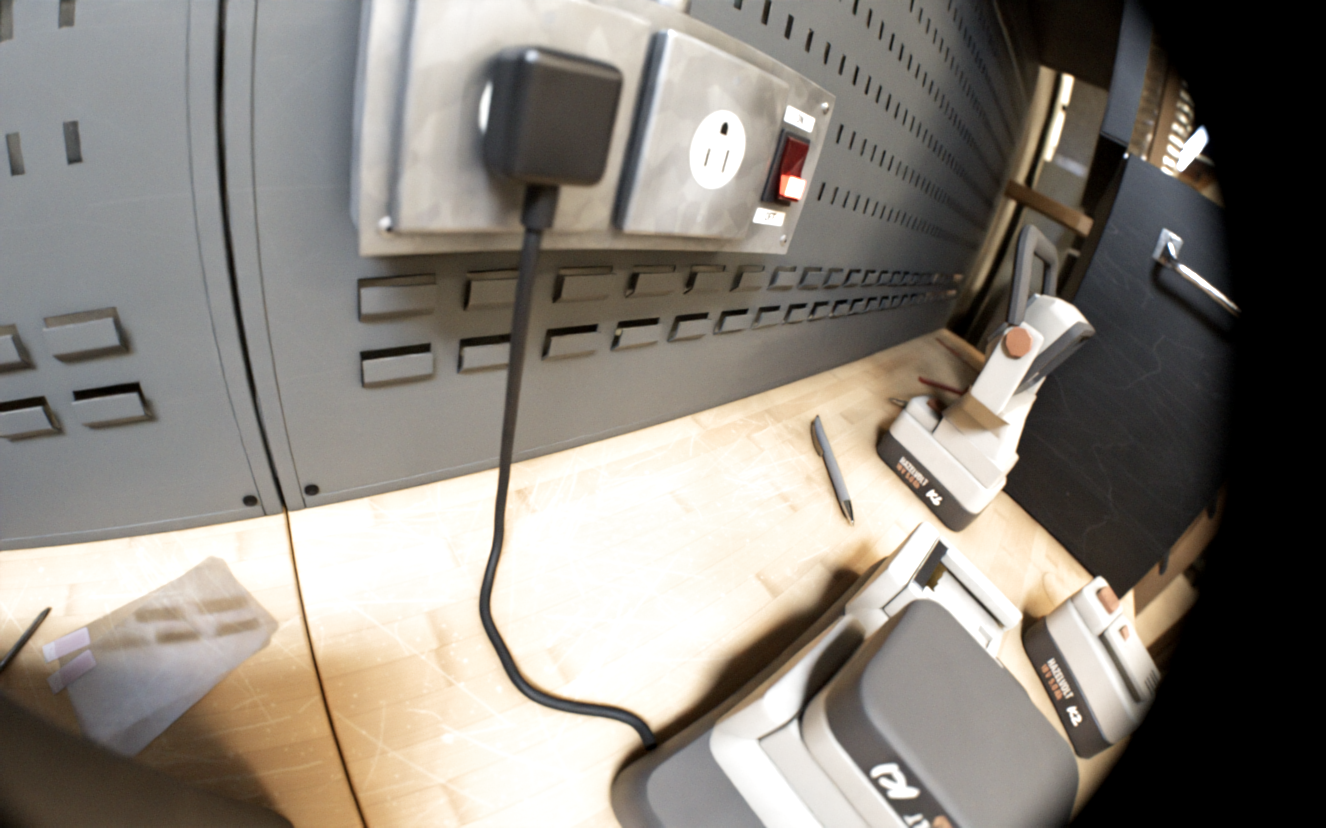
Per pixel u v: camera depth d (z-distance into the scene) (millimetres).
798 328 413
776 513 306
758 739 129
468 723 168
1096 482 245
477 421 276
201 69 117
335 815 121
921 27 263
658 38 142
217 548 214
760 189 216
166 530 209
